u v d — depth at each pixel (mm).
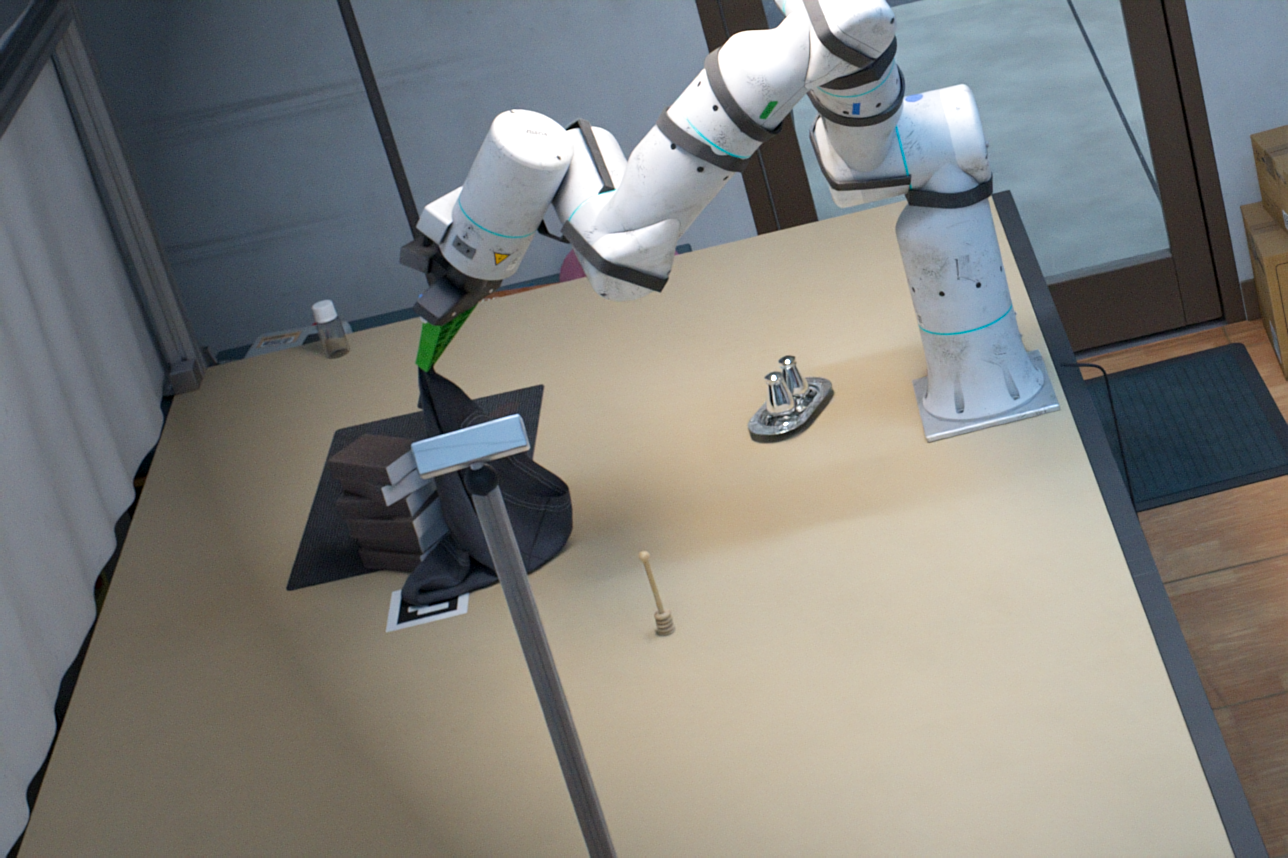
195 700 3202
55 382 3535
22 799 3028
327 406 3910
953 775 2768
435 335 3227
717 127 3017
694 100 3026
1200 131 5284
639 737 2946
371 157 5067
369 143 5056
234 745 3091
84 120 3920
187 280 5104
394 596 3345
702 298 4013
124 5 4897
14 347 3425
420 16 4982
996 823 2679
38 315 3556
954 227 3379
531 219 3127
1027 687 2892
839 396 3624
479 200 3105
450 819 2868
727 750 2889
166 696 3224
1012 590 3081
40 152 3741
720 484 3455
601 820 2364
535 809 2855
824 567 3210
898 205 4201
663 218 3066
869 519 3297
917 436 3474
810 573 3203
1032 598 3056
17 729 3095
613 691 3043
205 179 5037
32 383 3467
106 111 3921
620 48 5058
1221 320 5459
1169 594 4552
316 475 3705
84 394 3662
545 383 3841
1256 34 5227
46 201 3726
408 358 4014
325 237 5111
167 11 4912
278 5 4937
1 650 3095
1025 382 3489
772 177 5210
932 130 3338
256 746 3080
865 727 2880
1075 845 2622
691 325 3930
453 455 2211
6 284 3447
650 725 2964
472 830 2842
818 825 2733
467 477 2229
